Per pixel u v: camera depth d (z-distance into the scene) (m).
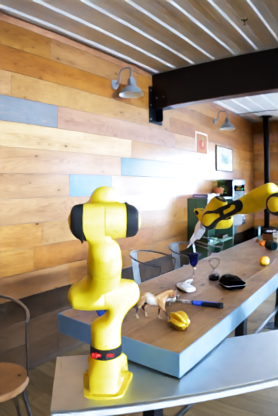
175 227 4.771
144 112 4.119
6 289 2.627
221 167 5.991
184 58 3.677
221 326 1.446
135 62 3.794
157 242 4.408
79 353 3.150
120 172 3.777
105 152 3.570
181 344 1.231
